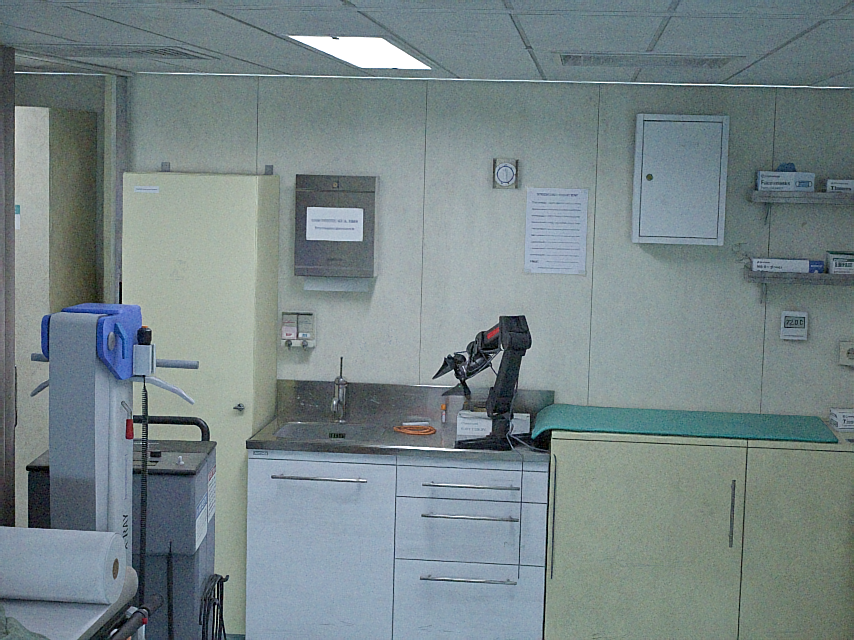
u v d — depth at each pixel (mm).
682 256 5412
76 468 3944
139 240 5198
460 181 5466
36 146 5264
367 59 4416
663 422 5154
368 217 5383
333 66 4862
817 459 4913
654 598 5012
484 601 5083
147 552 4311
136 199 5185
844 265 5228
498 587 5074
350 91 5474
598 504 5000
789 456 4921
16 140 5269
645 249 5423
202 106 5534
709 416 5303
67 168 5448
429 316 5526
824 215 5348
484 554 5068
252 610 5169
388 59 4391
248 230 5156
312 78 5484
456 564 5081
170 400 5243
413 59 4362
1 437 4258
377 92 5465
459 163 5460
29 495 4294
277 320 5584
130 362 4102
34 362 5341
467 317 5512
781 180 5228
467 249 5488
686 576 4994
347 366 5575
